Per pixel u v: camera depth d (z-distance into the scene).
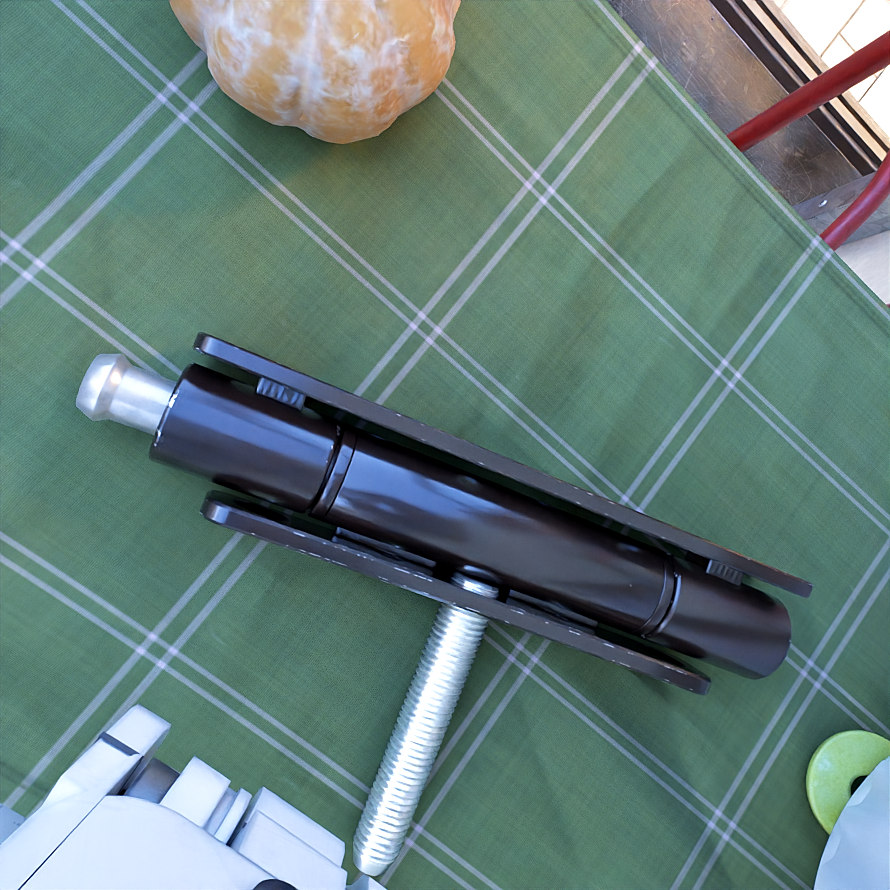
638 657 0.187
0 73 0.169
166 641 0.176
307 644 0.185
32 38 0.171
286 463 0.162
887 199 0.920
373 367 0.190
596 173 0.207
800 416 0.225
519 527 0.177
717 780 0.216
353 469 0.166
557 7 0.204
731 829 0.217
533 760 0.201
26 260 0.169
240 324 0.181
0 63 0.169
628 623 0.188
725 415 0.218
